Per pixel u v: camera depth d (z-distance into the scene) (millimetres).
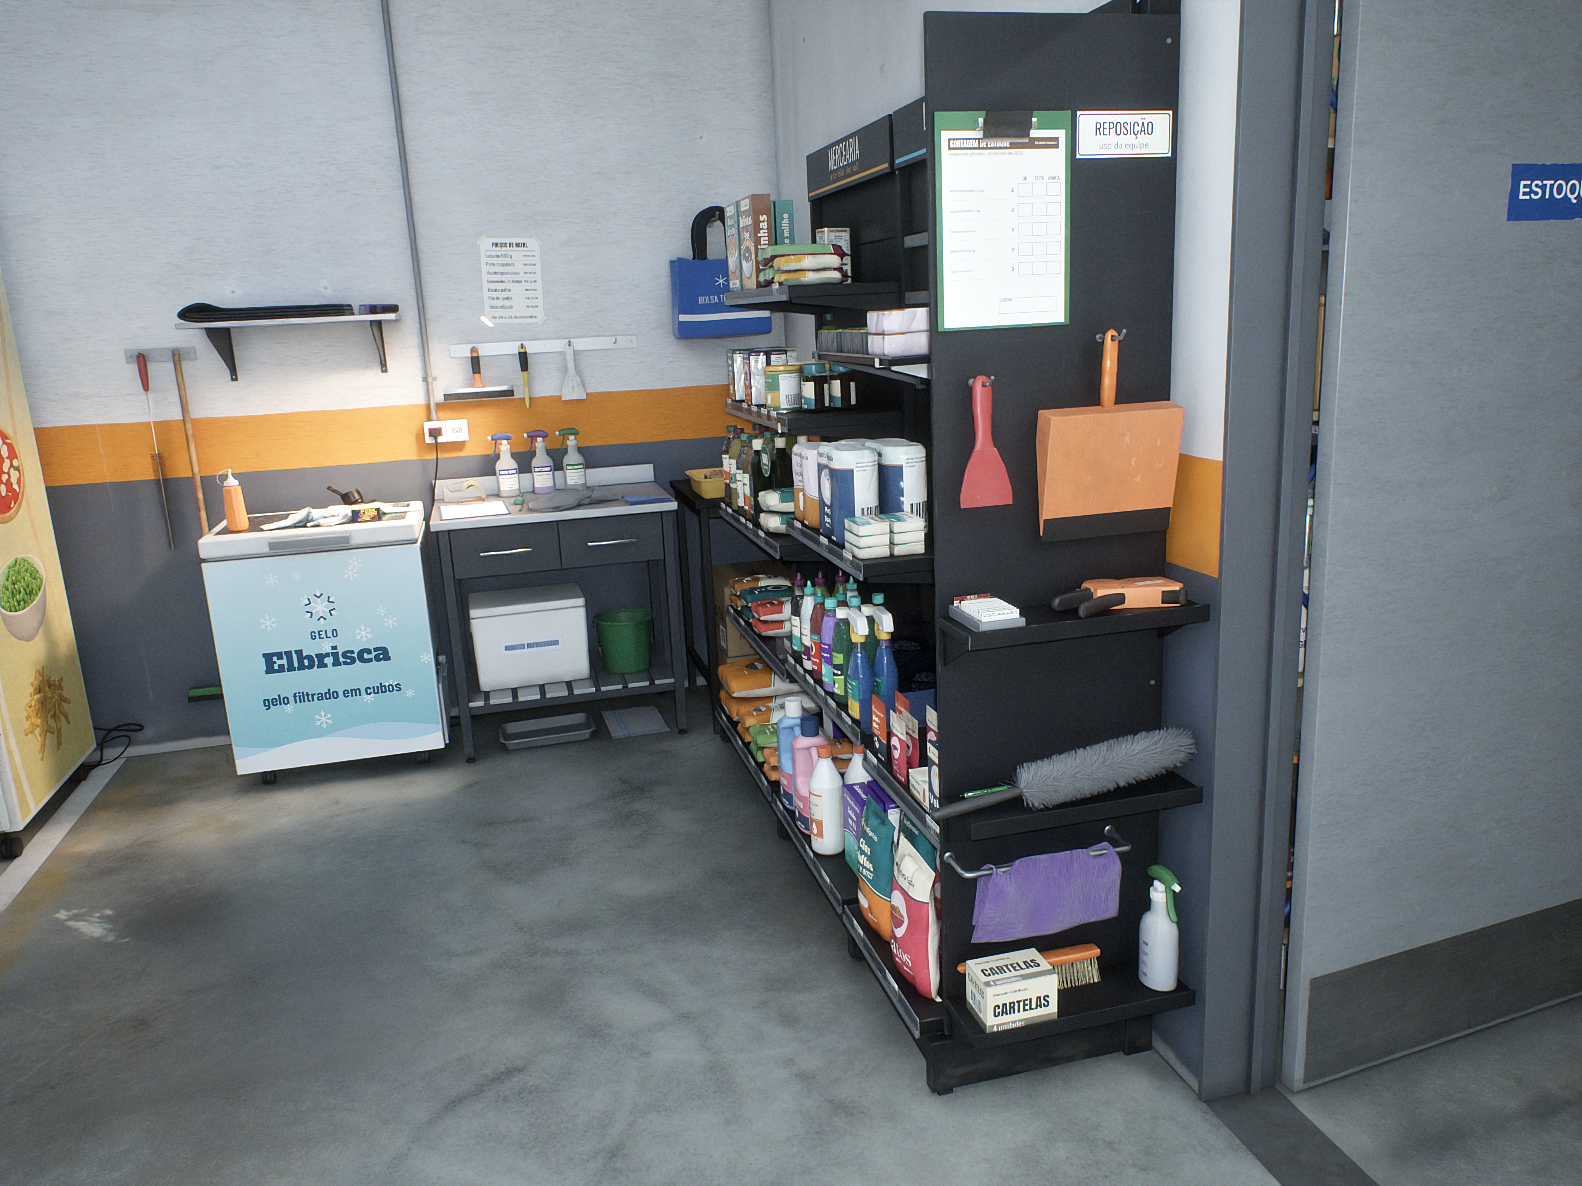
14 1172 2168
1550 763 2266
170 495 4153
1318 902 2119
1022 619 1906
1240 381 1888
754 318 4330
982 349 1928
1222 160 1850
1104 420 1937
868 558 2593
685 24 4247
